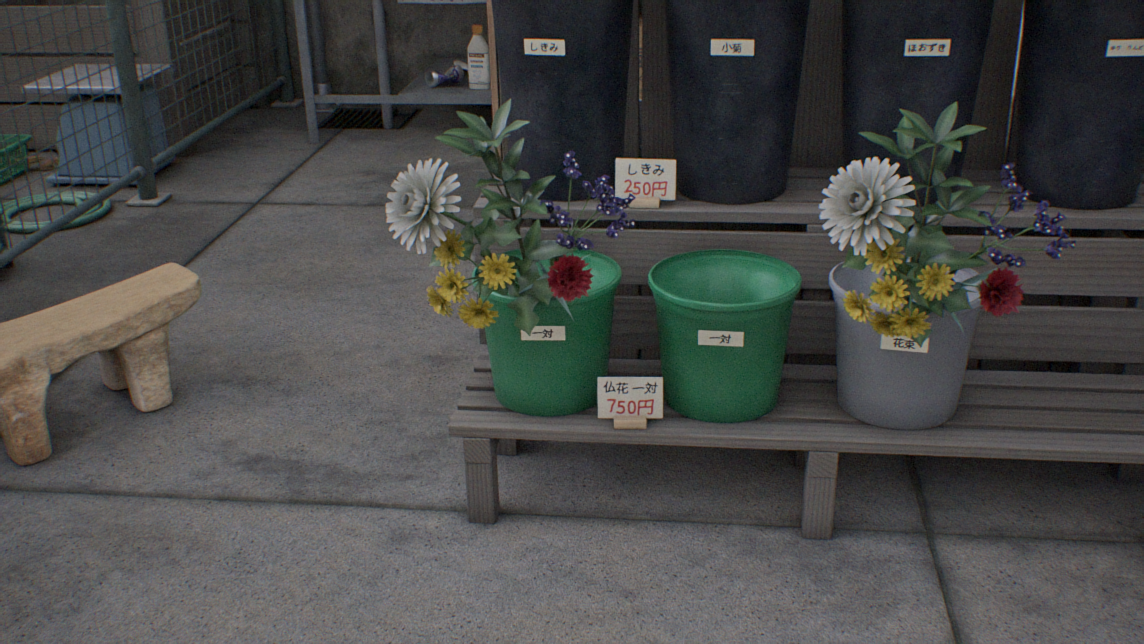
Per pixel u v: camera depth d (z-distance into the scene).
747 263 1.729
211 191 3.235
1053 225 1.355
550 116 1.738
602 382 1.632
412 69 4.100
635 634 1.480
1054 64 1.651
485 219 1.483
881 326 1.394
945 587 1.562
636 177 1.764
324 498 1.787
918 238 1.374
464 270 2.647
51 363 1.912
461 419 1.672
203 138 3.758
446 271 1.367
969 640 1.457
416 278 2.609
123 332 1.984
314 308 2.465
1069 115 1.663
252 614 1.533
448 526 1.710
